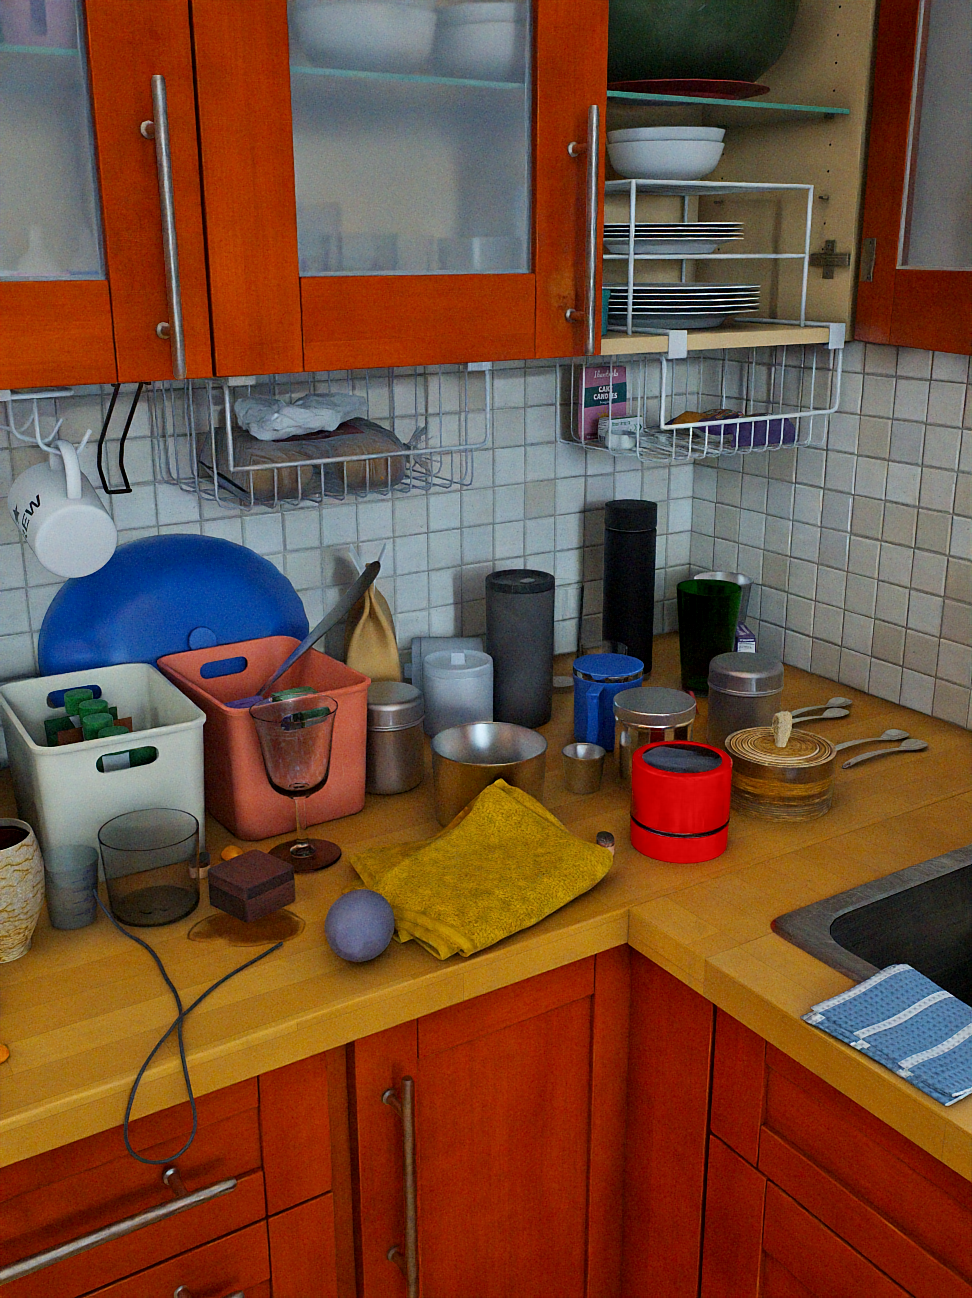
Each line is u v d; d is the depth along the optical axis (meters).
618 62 1.505
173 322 1.125
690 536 2.011
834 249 1.653
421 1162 1.177
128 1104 0.940
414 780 1.438
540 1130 1.253
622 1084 1.291
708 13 1.465
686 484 1.979
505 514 1.809
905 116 1.500
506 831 1.256
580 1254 1.332
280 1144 1.075
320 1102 1.087
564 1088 1.256
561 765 1.516
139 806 1.234
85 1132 0.937
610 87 1.532
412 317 1.295
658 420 1.850
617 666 1.548
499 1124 1.220
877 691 1.736
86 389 1.453
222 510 1.577
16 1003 1.041
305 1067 1.069
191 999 1.045
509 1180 1.246
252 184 1.173
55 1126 0.923
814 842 1.318
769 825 1.356
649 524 1.736
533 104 1.318
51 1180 0.966
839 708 1.685
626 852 1.297
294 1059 1.024
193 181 1.144
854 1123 1.024
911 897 1.228
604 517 1.907
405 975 1.079
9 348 1.095
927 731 1.618
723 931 1.146
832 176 1.639
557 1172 1.281
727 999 1.087
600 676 1.517
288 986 1.063
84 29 1.073
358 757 1.366
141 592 1.464
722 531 1.944
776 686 1.515
